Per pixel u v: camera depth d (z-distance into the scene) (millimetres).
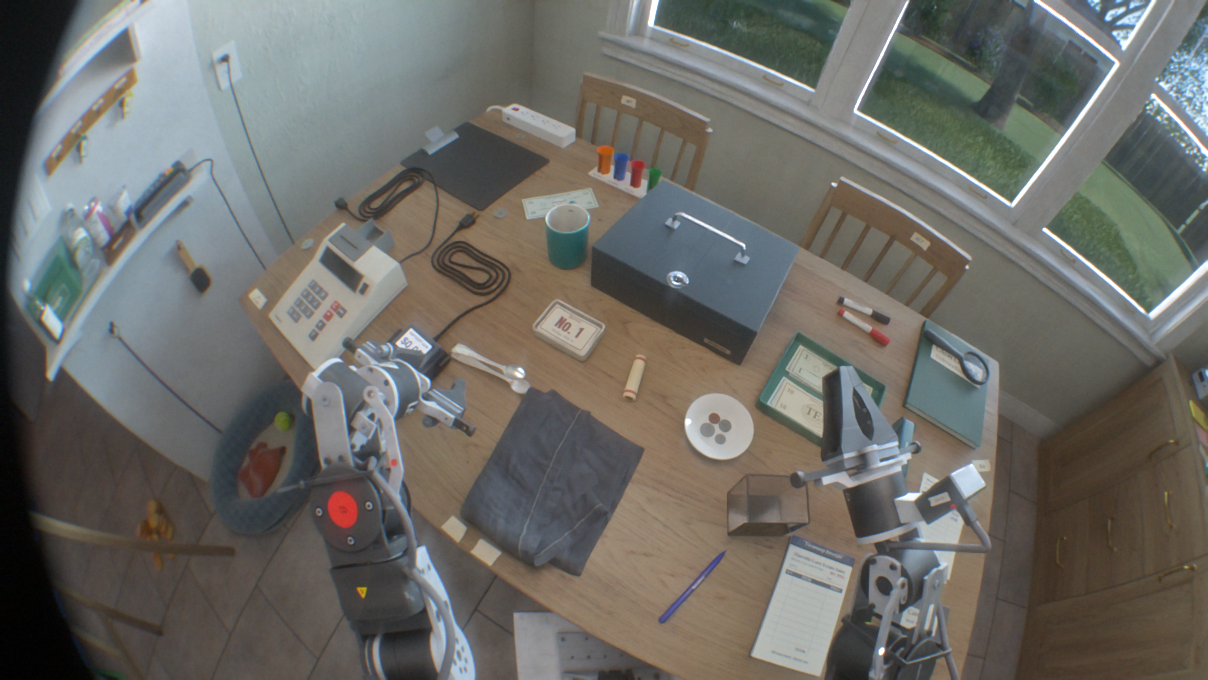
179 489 590
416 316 621
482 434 557
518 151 922
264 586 642
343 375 251
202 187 508
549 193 872
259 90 567
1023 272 1410
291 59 617
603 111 1663
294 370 484
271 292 528
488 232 766
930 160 1358
